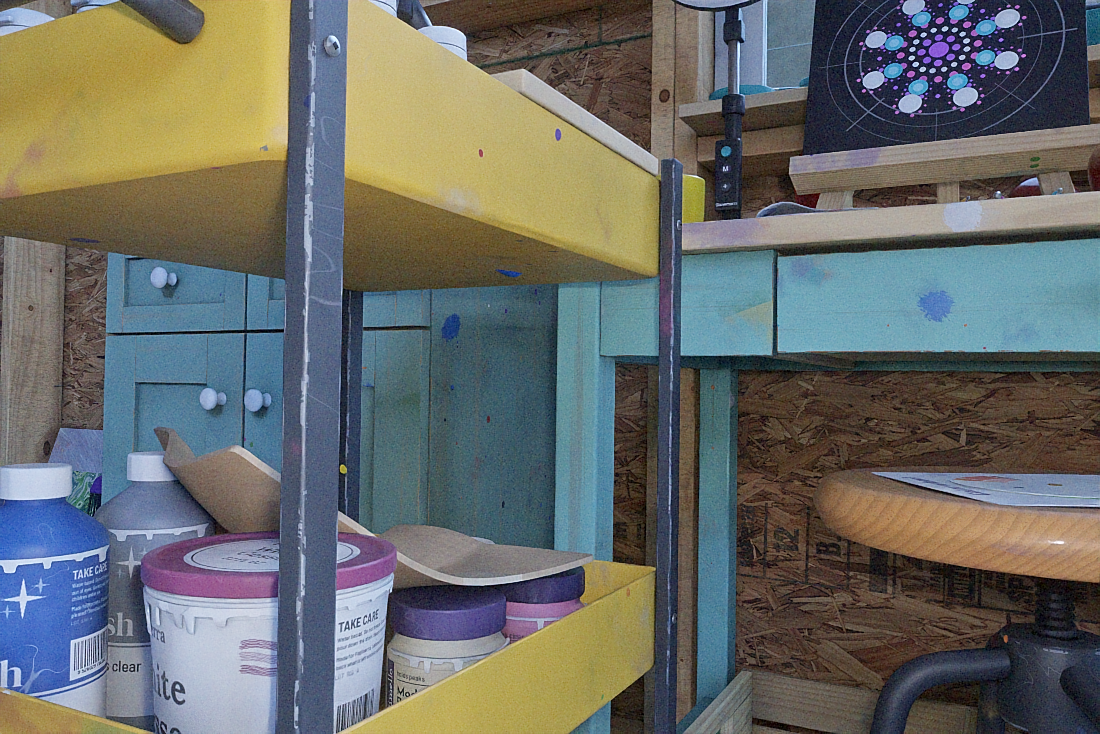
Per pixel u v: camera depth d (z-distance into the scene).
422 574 0.488
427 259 0.590
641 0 1.531
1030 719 0.571
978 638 1.257
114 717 0.511
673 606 0.658
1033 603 1.226
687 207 0.978
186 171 0.351
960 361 1.093
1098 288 0.635
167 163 0.349
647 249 0.643
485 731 0.443
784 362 1.195
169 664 0.369
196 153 0.340
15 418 2.162
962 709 1.087
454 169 0.417
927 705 1.105
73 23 0.378
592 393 0.821
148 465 0.533
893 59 0.893
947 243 0.707
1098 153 0.705
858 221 0.692
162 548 0.412
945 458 1.284
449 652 0.488
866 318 0.710
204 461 0.446
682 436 1.329
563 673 0.522
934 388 1.293
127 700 0.510
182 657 0.364
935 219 0.666
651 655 0.653
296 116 0.315
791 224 0.717
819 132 0.901
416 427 1.038
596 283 0.822
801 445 1.382
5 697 0.388
